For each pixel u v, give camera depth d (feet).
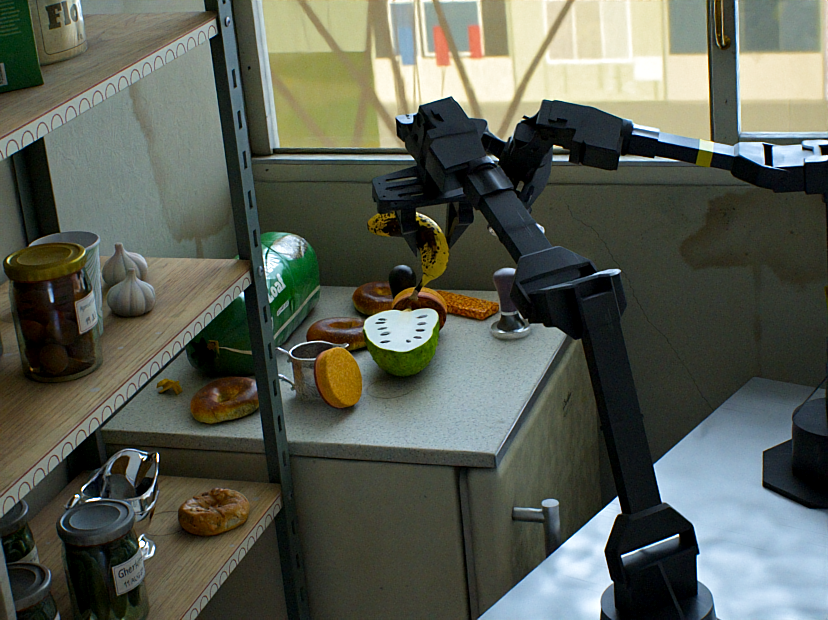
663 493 7.555
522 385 7.694
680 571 6.190
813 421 7.467
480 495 7.197
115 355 6.194
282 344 8.353
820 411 7.550
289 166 9.177
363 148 9.213
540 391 7.750
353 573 7.550
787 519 7.243
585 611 6.726
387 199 6.945
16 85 5.714
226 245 9.126
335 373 7.542
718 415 8.221
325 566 7.583
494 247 8.950
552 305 6.076
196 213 8.772
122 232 8.038
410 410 7.559
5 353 6.311
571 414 8.306
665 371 8.910
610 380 6.094
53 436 5.597
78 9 6.124
